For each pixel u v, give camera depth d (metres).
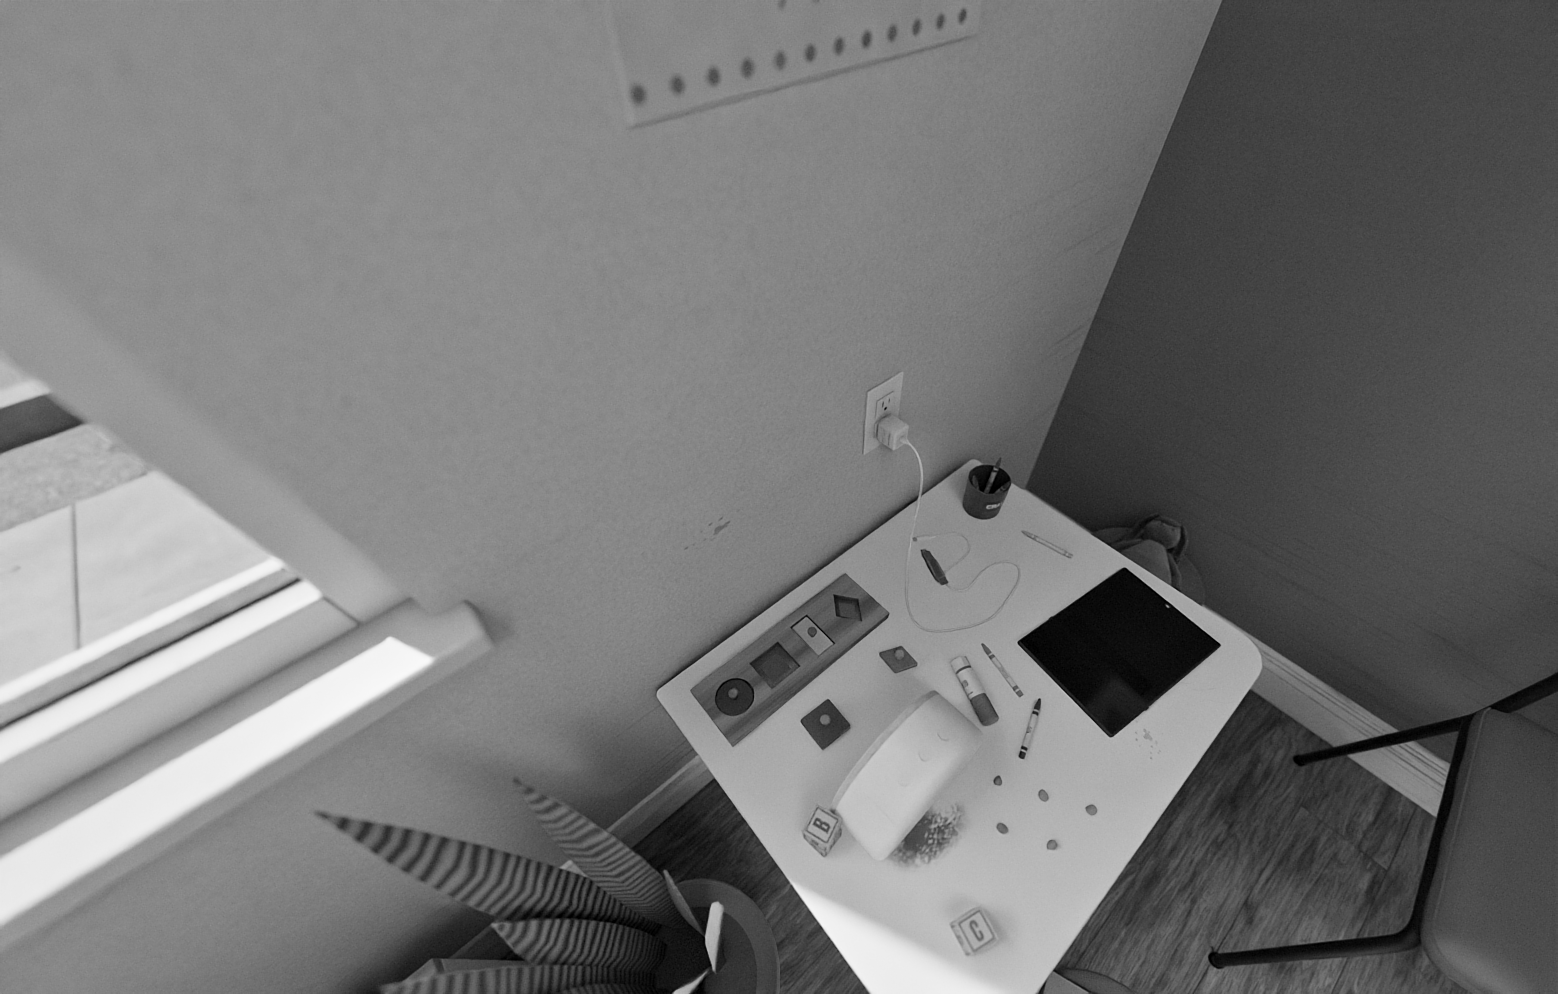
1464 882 0.673
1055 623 0.840
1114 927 1.020
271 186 0.282
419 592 0.474
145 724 0.423
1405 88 0.675
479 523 0.473
